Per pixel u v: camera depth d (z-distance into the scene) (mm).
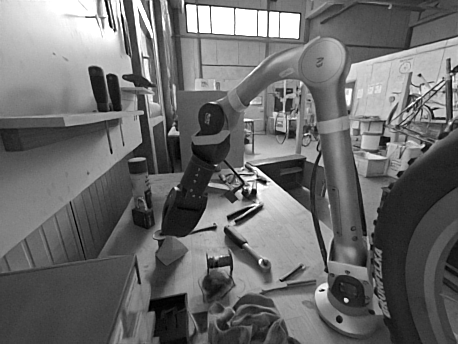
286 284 452
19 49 313
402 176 230
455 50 4412
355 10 9802
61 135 364
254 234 641
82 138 481
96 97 451
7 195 273
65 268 216
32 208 314
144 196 774
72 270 214
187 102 1741
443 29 9421
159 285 462
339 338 352
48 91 372
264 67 347
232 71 9261
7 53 290
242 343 304
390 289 251
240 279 475
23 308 173
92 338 150
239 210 763
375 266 268
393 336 251
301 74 303
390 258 249
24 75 319
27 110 319
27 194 306
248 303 407
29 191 310
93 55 578
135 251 573
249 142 6017
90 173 506
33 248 530
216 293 440
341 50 269
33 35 345
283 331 328
